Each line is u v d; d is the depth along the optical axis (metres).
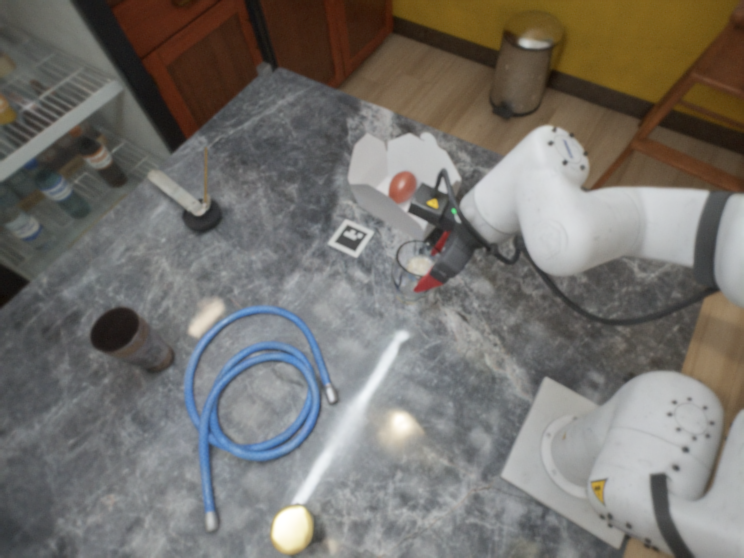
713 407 0.439
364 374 0.799
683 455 0.415
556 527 0.672
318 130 1.103
